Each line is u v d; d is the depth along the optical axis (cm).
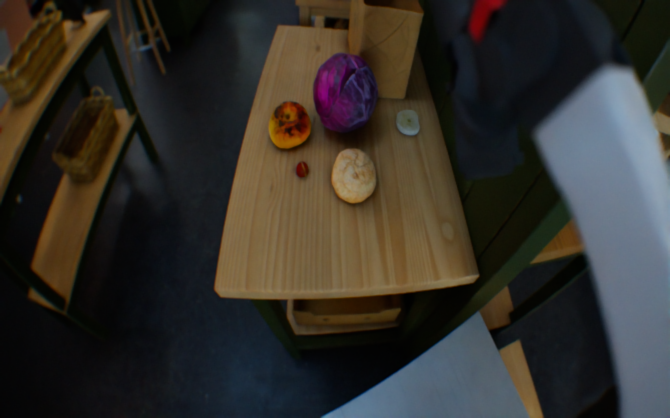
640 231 9.8
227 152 144.2
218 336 94.7
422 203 60.0
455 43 19.5
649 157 9.7
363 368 106.7
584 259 80.5
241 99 169.1
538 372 121.1
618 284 11.0
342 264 48.1
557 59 12.0
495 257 49.2
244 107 166.0
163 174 123.2
